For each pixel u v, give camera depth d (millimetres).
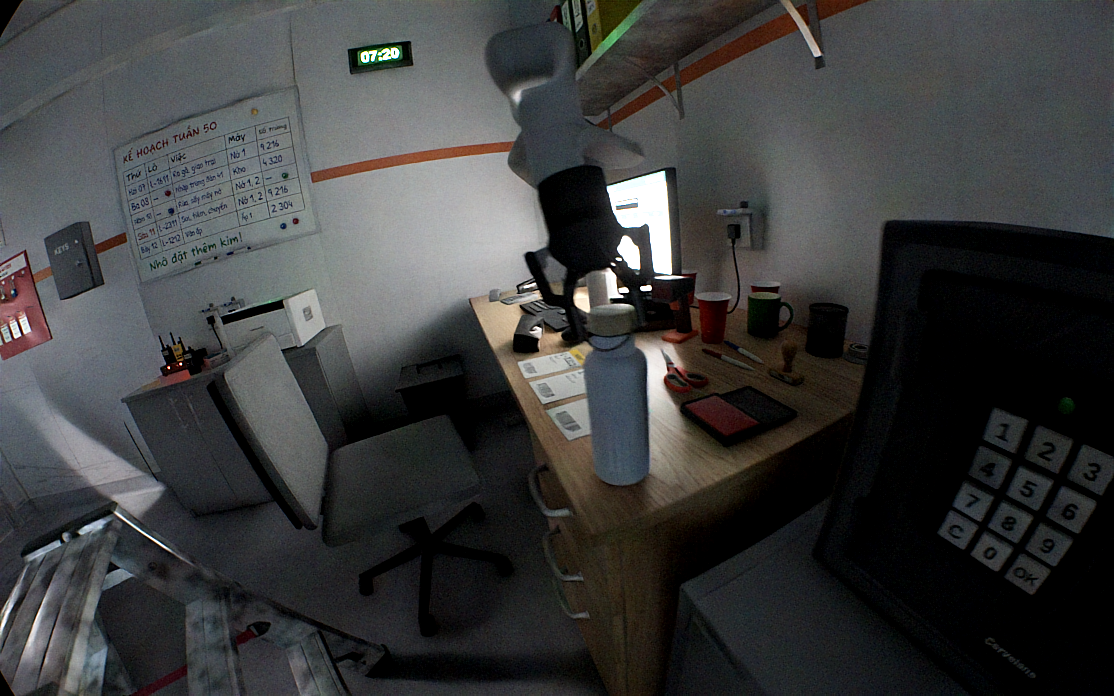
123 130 980
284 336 1289
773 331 781
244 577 1014
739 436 447
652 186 992
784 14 589
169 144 1109
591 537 345
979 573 141
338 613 921
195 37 985
